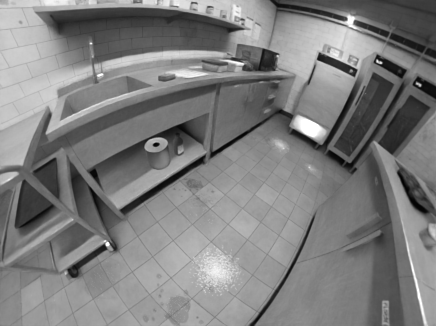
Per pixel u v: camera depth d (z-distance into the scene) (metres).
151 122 0.730
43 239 0.288
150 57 1.012
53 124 0.336
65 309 0.305
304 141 2.146
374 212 0.364
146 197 1.131
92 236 0.634
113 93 0.856
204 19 0.984
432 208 0.190
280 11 1.667
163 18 0.833
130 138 0.674
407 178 0.318
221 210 1.147
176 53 1.173
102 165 1.059
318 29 1.474
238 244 0.944
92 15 0.404
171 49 1.106
